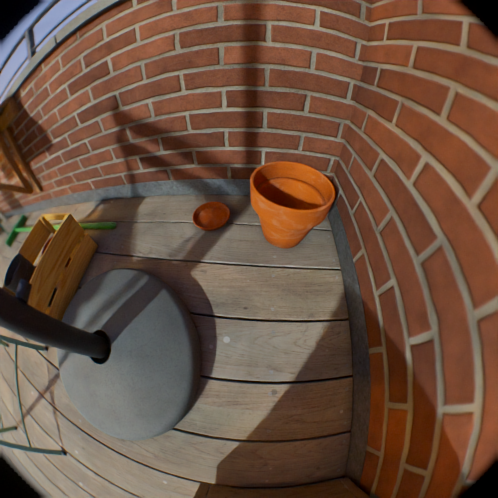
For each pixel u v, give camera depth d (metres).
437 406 0.085
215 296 0.438
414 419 0.109
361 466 0.136
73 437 0.142
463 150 0.094
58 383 0.233
